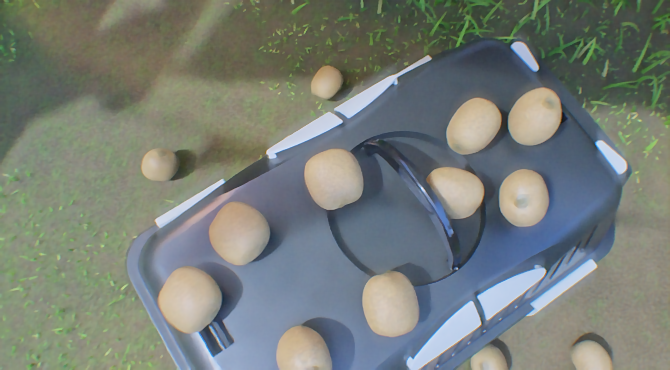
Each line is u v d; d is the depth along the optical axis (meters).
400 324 0.415
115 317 0.718
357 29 0.860
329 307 0.455
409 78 0.533
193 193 0.772
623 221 0.777
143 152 0.788
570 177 0.504
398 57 0.847
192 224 0.481
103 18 0.854
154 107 0.810
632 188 0.793
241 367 0.445
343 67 0.839
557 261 0.497
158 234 0.487
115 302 0.724
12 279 0.729
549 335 0.726
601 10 0.884
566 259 0.525
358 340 0.450
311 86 0.802
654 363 0.719
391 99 0.519
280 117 0.811
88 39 0.842
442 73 0.532
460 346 0.530
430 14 0.872
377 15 0.869
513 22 0.872
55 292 0.725
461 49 0.550
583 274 0.592
